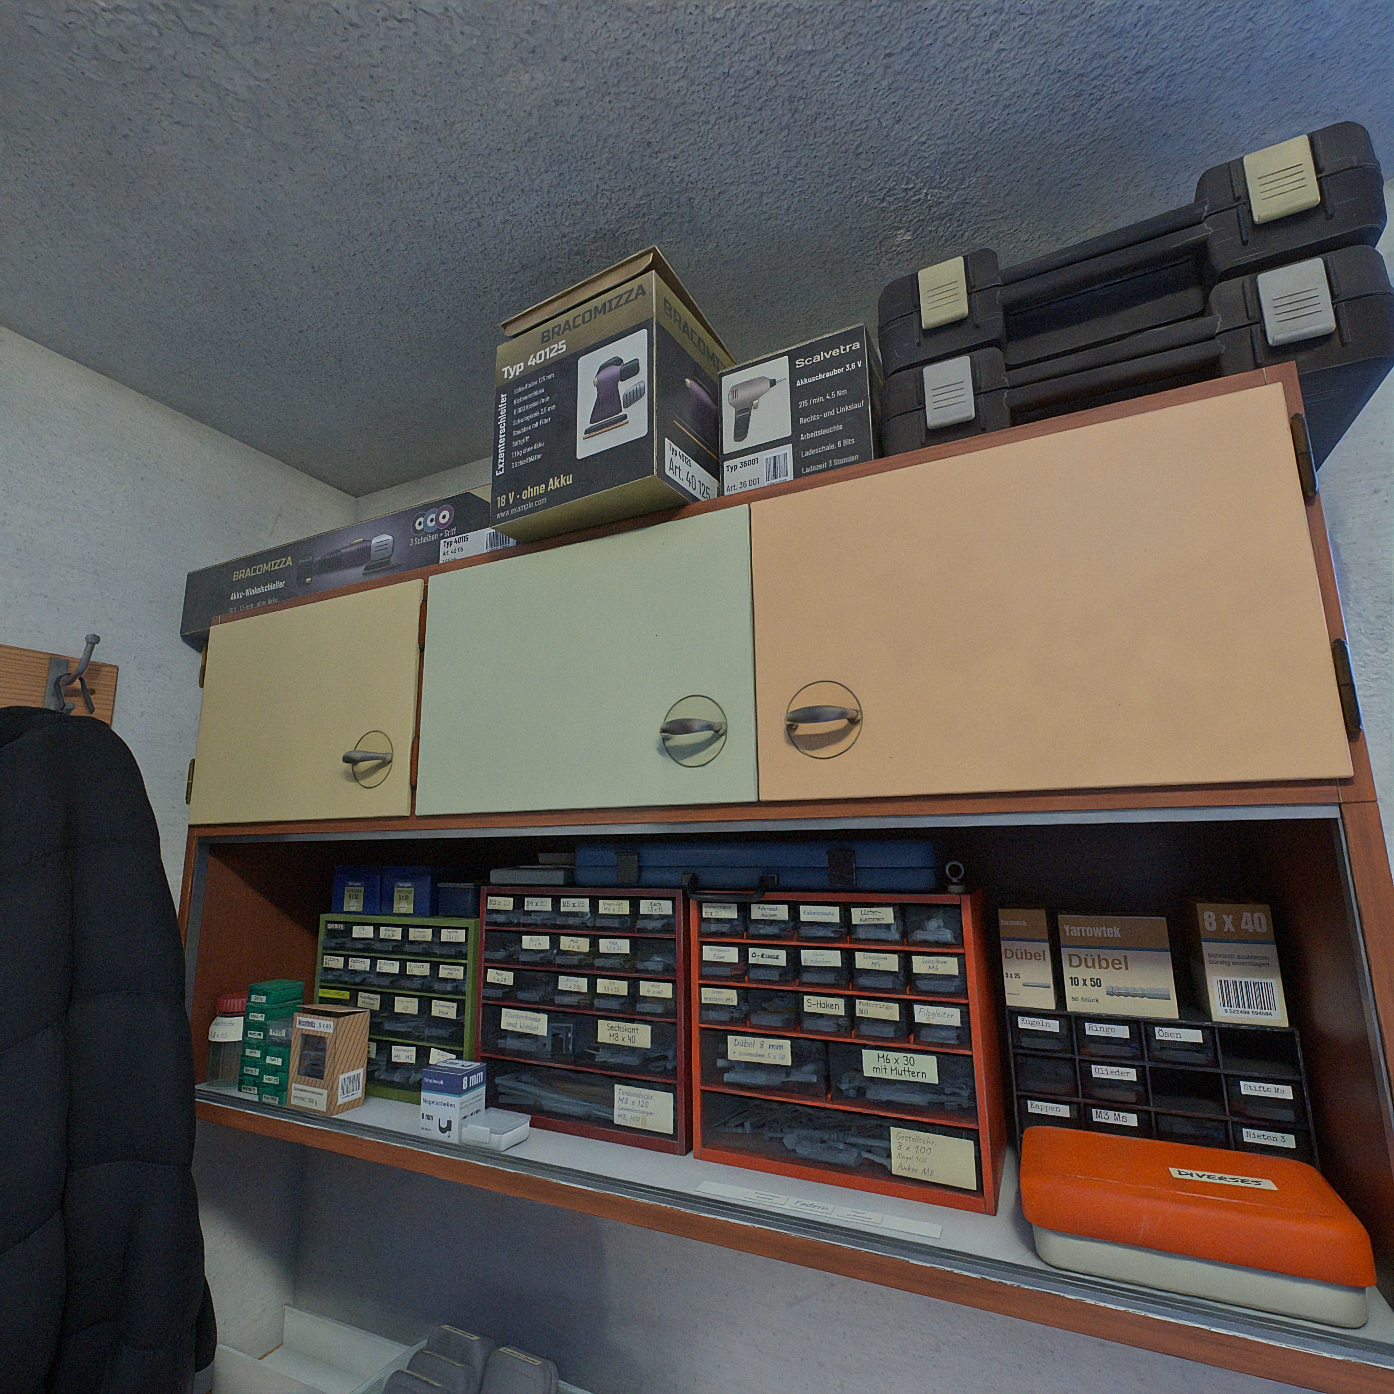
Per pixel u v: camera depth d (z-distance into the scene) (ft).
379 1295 3.637
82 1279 2.437
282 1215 3.865
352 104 2.230
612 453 2.218
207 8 1.970
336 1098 2.683
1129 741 1.646
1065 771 1.692
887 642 1.925
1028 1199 1.679
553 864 2.871
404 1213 3.651
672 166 2.450
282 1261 3.842
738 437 2.373
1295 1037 1.848
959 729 1.810
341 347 3.310
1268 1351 1.401
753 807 2.040
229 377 3.508
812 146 2.387
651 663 2.235
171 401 3.688
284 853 3.488
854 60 2.126
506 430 2.488
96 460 3.419
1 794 2.592
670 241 2.755
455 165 2.435
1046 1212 1.648
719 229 2.704
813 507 2.082
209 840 3.101
